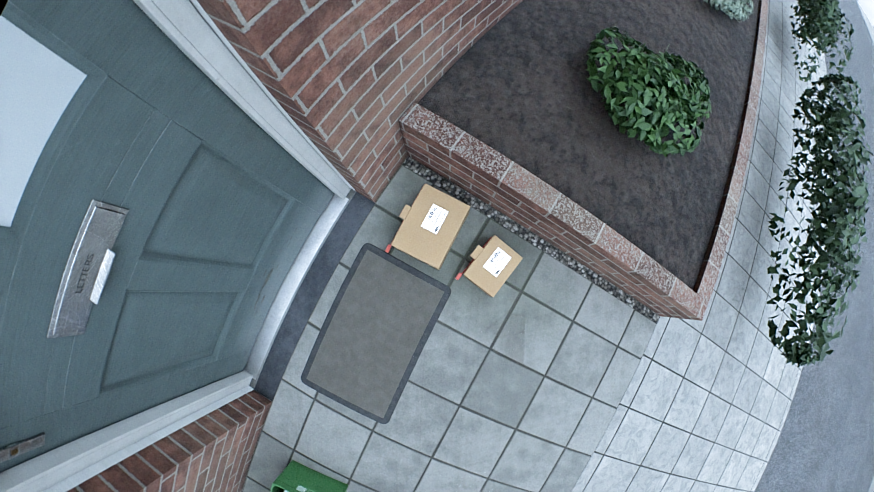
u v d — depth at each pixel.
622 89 1.006
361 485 1.076
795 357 1.299
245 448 0.829
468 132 1.031
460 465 1.224
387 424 1.140
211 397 0.692
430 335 1.225
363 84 0.617
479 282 1.213
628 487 1.492
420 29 0.665
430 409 1.203
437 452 1.198
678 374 1.621
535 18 1.145
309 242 1.076
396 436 1.148
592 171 1.179
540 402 1.357
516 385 1.326
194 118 0.346
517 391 1.326
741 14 1.618
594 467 1.428
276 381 0.997
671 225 1.292
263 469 0.928
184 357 0.567
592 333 1.456
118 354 0.324
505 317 1.329
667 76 1.044
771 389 1.939
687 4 1.525
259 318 0.945
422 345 1.208
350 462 1.071
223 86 0.346
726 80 1.551
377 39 0.543
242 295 0.782
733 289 1.801
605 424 1.456
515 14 1.115
